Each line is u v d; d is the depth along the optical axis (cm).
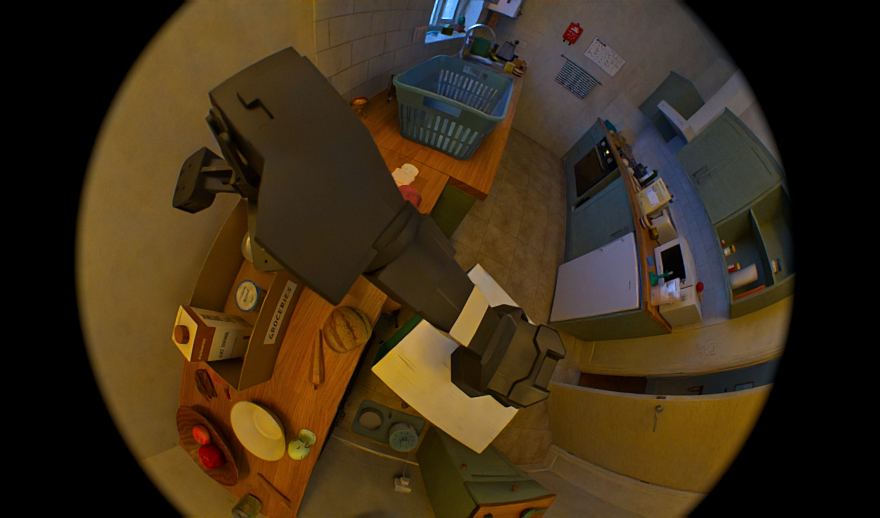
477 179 61.2
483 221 168.5
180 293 22.5
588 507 33.6
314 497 31.6
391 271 9.9
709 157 37.1
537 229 181.3
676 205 89.9
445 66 60.8
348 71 44.6
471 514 31.7
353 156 7.3
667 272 65.5
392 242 8.8
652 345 84.7
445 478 58.6
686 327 60.4
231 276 33.1
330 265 7.2
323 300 40.4
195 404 19.1
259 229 5.3
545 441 116.4
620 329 101.8
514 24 107.6
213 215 29.0
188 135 13.4
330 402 33.4
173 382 16.1
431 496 54.4
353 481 52.5
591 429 79.7
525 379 18.2
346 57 38.9
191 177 7.0
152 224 11.8
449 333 13.5
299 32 19.7
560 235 187.6
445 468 64.3
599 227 133.3
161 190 12.1
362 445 87.1
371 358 116.8
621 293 90.3
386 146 57.9
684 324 63.0
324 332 32.3
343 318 33.0
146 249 11.1
